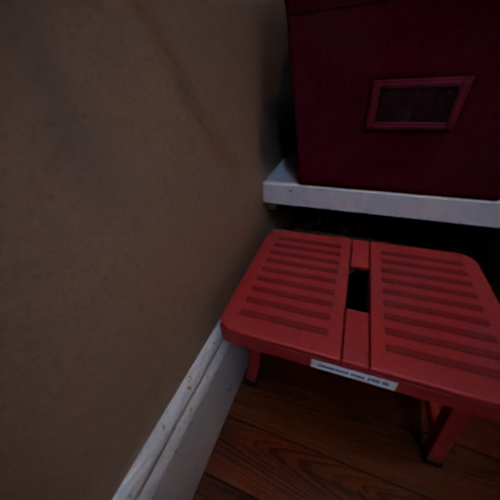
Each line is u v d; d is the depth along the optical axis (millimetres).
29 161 128
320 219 644
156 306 240
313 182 426
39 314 145
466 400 229
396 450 390
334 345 271
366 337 277
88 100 150
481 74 269
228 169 329
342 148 372
